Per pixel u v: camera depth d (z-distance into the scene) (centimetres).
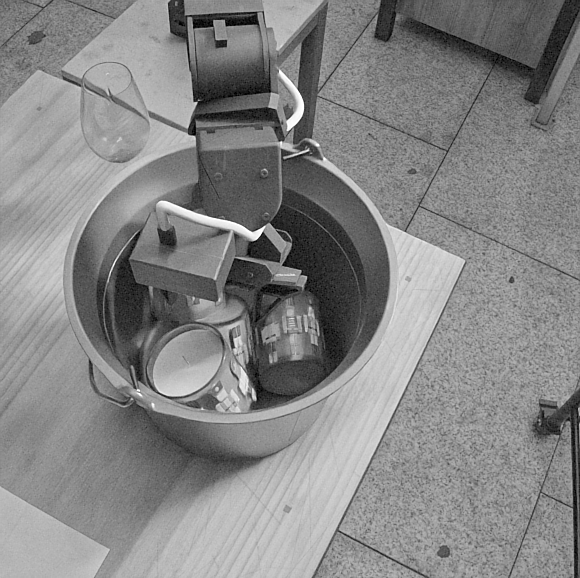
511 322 190.7
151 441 81.4
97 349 62.2
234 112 59.9
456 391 179.8
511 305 193.4
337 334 82.9
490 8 215.4
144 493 78.3
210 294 52.2
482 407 178.0
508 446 173.1
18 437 80.6
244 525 77.2
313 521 77.9
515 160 219.9
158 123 105.6
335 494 79.5
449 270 95.3
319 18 139.3
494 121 227.8
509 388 180.9
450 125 225.6
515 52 223.3
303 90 157.2
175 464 80.2
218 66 55.0
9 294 89.9
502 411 177.7
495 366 183.9
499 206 210.3
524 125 227.8
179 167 74.6
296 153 73.5
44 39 236.7
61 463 79.4
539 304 194.0
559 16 203.9
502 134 225.1
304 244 81.8
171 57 126.3
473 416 176.6
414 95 231.4
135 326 83.3
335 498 79.3
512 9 211.9
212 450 76.5
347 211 73.3
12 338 86.8
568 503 166.5
